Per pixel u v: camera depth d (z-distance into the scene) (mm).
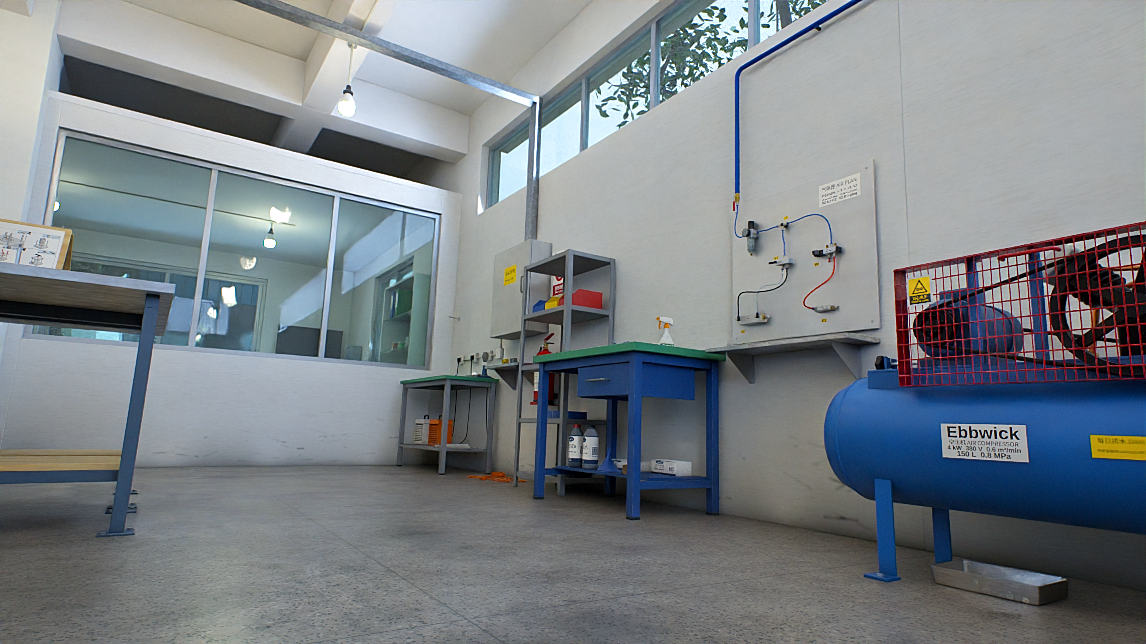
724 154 3459
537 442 3592
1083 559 1974
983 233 2315
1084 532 1979
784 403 2939
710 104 3601
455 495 3577
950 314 1817
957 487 1746
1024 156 2238
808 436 2813
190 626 1230
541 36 5302
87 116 4942
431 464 6097
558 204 4907
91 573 1621
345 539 2154
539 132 5272
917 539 2380
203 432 5106
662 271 3775
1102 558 1938
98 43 4971
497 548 2077
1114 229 1495
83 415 4714
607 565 1877
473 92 6225
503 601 1456
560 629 1269
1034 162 2210
